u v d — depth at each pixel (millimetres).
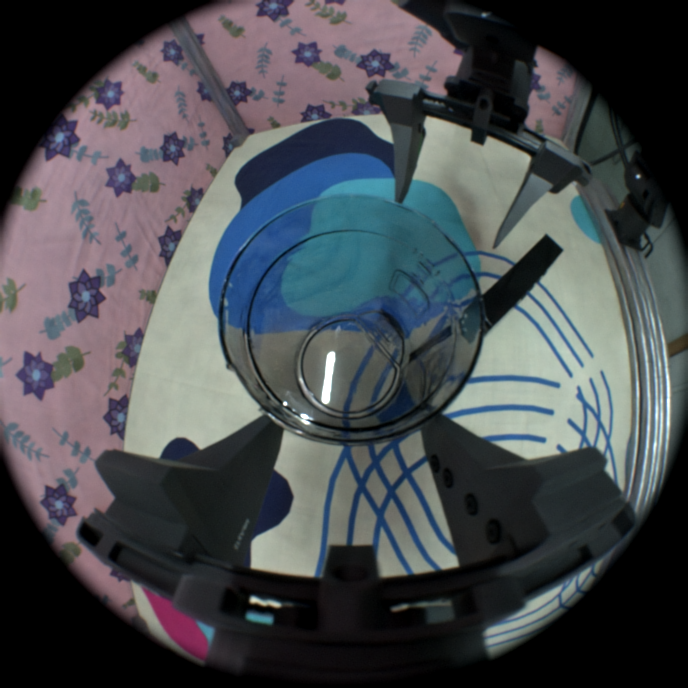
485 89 94
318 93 437
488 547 52
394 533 232
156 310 407
